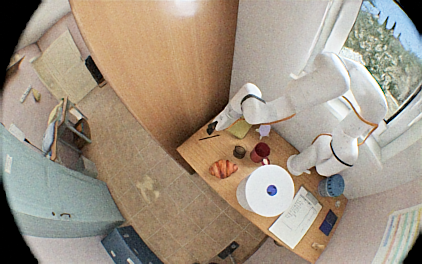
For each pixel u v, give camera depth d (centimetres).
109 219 83.2
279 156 66.8
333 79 18.1
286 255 60.4
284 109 39.2
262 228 48.6
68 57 115.1
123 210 116.6
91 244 52.6
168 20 24.8
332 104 37.2
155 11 20.0
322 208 50.8
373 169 29.9
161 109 48.7
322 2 15.0
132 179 138.5
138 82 32.8
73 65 141.8
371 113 15.0
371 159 30.0
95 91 228.7
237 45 53.1
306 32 27.6
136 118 41.3
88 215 58.9
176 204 129.1
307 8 20.4
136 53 25.8
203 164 64.0
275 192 38.1
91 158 145.1
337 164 28.5
